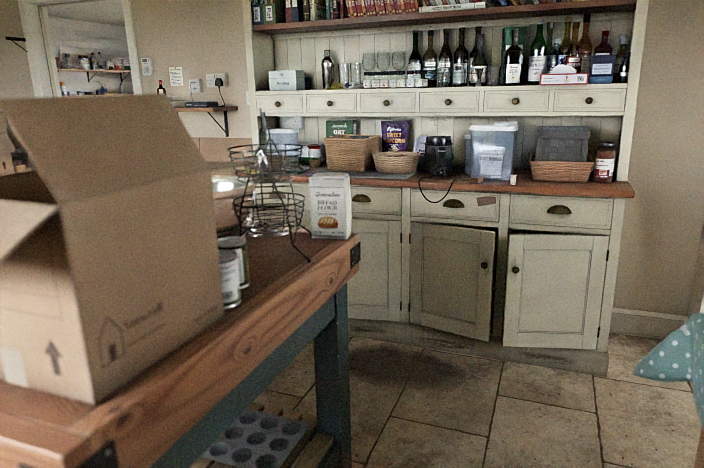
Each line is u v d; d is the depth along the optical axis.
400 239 2.659
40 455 0.678
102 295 0.767
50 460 0.673
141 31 3.510
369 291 2.781
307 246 1.526
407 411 2.227
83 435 0.709
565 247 2.332
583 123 2.663
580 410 2.209
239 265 1.197
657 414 2.168
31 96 4.031
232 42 3.284
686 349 1.383
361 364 2.613
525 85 2.696
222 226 1.595
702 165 2.534
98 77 7.280
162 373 0.856
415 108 2.671
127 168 0.813
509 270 2.389
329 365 1.680
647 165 2.620
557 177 2.422
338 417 1.721
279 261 1.399
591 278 2.357
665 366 1.408
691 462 1.891
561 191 2.293
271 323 1.159
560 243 2.329
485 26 2.703
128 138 0.845
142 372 0.857
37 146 0.703
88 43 7.082
